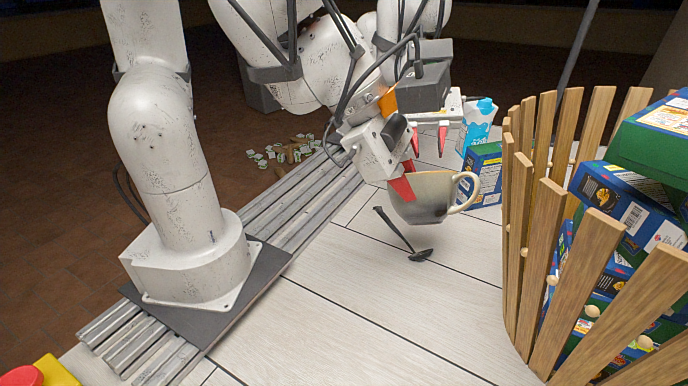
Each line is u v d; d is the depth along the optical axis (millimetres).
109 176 2337
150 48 393
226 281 445
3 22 4712
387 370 411
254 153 2525
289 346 438
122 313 448
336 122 391
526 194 288
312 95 373
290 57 332
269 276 487
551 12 5041
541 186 256
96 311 1454
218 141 2754
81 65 4686
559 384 370
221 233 442
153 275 416
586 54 4827
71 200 2114
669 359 241
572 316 289
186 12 6876
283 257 517
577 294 270
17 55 4924
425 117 543
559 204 244
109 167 2436
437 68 360
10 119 3166
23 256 1727
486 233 607
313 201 681
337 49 351
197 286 425
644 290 219
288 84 358
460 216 647
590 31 4925
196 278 417
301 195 667
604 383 311
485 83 3864
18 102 3528
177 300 442
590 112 432
